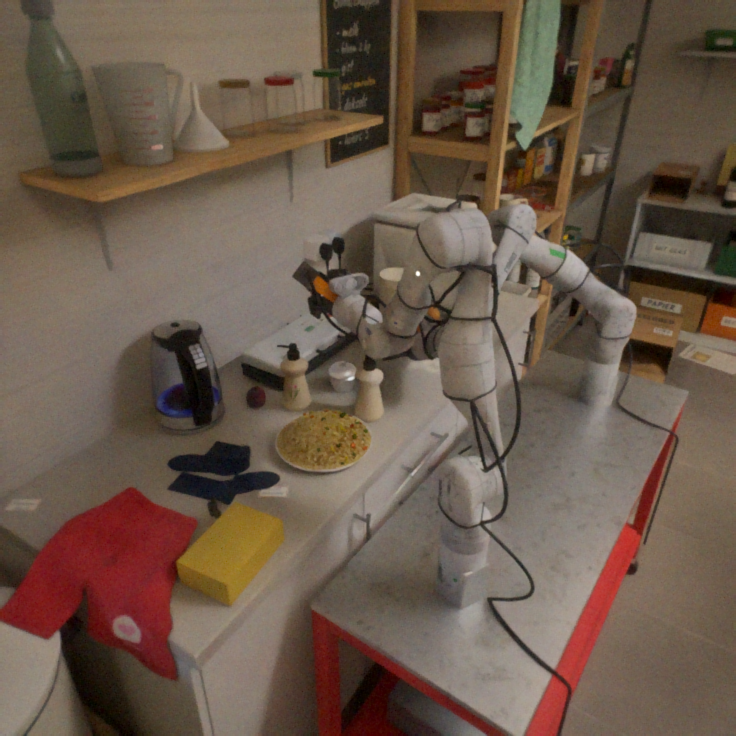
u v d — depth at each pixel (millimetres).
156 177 1121
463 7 1867
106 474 1350
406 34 1990
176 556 1126
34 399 1290
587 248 3583
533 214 1470
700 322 3858
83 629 1230
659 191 3656
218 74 1454
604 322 1665
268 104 1616
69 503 1275
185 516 1239
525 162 3103
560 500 1471
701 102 3535
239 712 1200
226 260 1645
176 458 1392
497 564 1306
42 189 1182
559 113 2529
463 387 1015
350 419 1461
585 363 1779
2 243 1148
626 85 3153
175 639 1009
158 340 1370
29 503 1274
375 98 1993
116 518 1215
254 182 1652
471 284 1001
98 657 1256
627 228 4031
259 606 1149
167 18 1304
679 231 3817
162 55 1318
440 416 1686
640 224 3741
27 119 1126
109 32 1209
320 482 1328
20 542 1206
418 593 1242
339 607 1213
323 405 1576
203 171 1208
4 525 1224
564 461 1593
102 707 1397
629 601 2167
